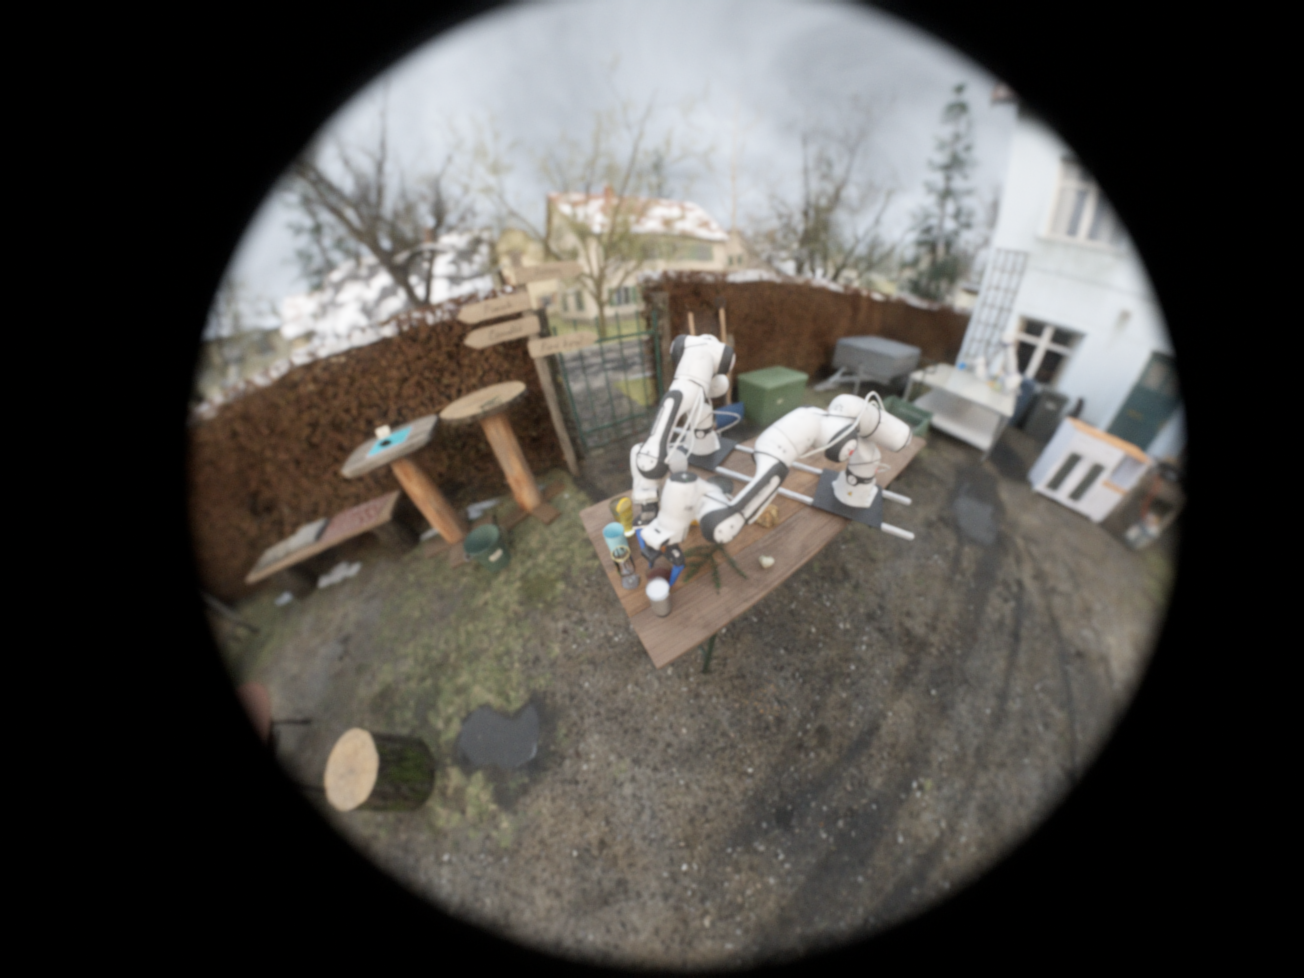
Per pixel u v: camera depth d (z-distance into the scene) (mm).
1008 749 590
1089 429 1393
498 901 347
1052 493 1761
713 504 626
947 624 1172
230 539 955
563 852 542
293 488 1205
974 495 2007
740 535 950
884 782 674
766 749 872
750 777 788
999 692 801
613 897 430
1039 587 1169
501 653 1211
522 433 2544
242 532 1039
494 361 1896
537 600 1498
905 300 4315
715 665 1201
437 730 832
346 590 1371
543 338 1962
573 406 2429
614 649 1277
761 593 762
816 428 629
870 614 1322
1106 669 606
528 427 2334
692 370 730
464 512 2080
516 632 1315
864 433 747
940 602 1289
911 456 1299
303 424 1136
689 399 723
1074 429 1457
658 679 1154
